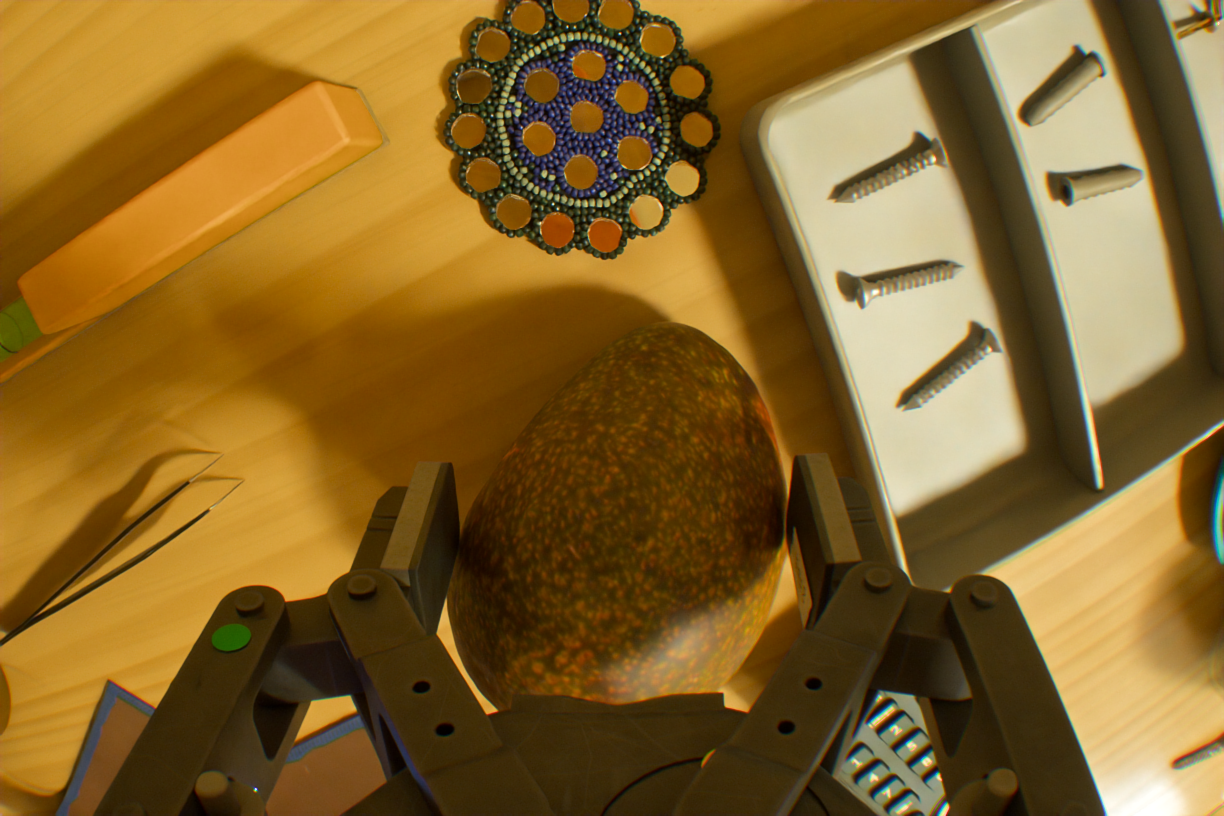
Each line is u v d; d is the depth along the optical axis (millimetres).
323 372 242
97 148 244
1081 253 199
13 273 254
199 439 250
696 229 221
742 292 221
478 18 223
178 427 251
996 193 201
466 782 99
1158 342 197
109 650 267
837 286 213
